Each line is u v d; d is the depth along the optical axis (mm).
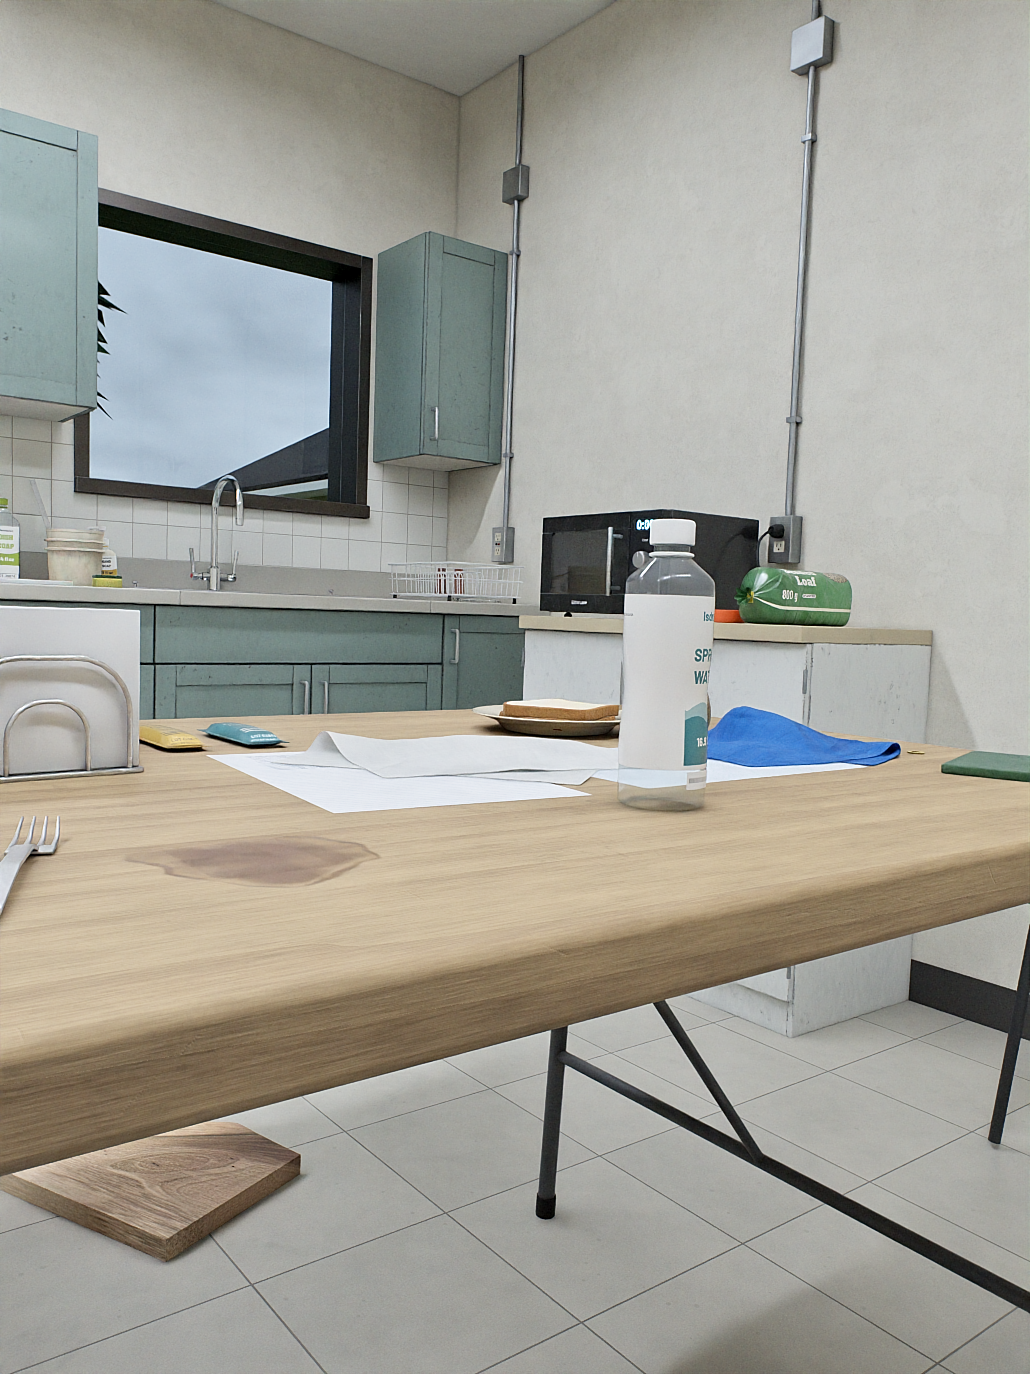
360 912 493
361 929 467
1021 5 2350
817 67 2759
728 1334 1366
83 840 619
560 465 3587
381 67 3788
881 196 2628
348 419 3890
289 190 3621
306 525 3756
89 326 2958
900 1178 1767
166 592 2840
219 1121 1879
